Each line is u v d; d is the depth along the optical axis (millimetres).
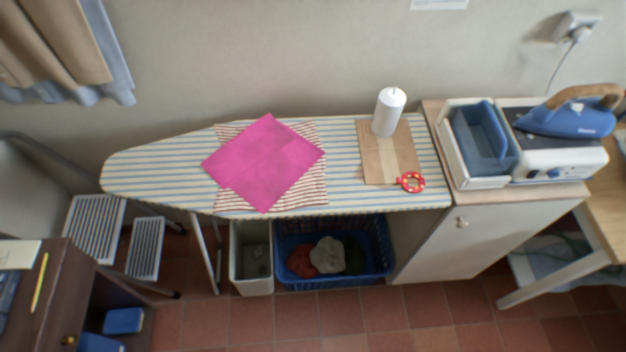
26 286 883
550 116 903
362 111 1214
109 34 838
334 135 1091
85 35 768
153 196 958
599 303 1717
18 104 1057
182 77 1024
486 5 912
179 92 1072
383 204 968
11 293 857
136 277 1484
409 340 1600
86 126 1161
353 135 1094
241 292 1599
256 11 872
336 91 1124
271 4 860
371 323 1633
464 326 1640
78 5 713
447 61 1058
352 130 1104
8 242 934
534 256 1603
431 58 1044
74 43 773
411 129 1114
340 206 960
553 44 1038
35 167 1299
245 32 918
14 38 783
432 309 1676
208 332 1590
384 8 894
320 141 1077
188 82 1042
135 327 1481
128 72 937
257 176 999
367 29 942
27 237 1240
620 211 1124
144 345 1495
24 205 1234
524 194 1000
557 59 1089
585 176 980
